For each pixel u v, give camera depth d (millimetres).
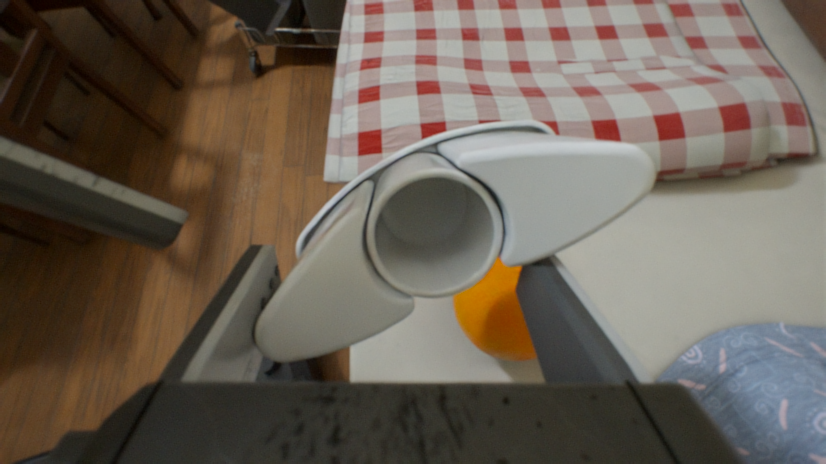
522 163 100
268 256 115
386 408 57
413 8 408
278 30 1473
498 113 316
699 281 280
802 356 243
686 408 59
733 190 310
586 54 366
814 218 296
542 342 108
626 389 61
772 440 225
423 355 269
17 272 1298
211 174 1427
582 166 95
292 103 1555
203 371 75
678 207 306
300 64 1648
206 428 54
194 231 1328
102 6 1283
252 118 1533
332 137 350
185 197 1390
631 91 317
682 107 296
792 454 215
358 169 324
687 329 267
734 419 238
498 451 52
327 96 1561
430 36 386
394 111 330
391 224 170
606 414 57
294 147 1460
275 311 102
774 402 230
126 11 1870
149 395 58
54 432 1078
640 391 61
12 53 981
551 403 59
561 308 98
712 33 373
